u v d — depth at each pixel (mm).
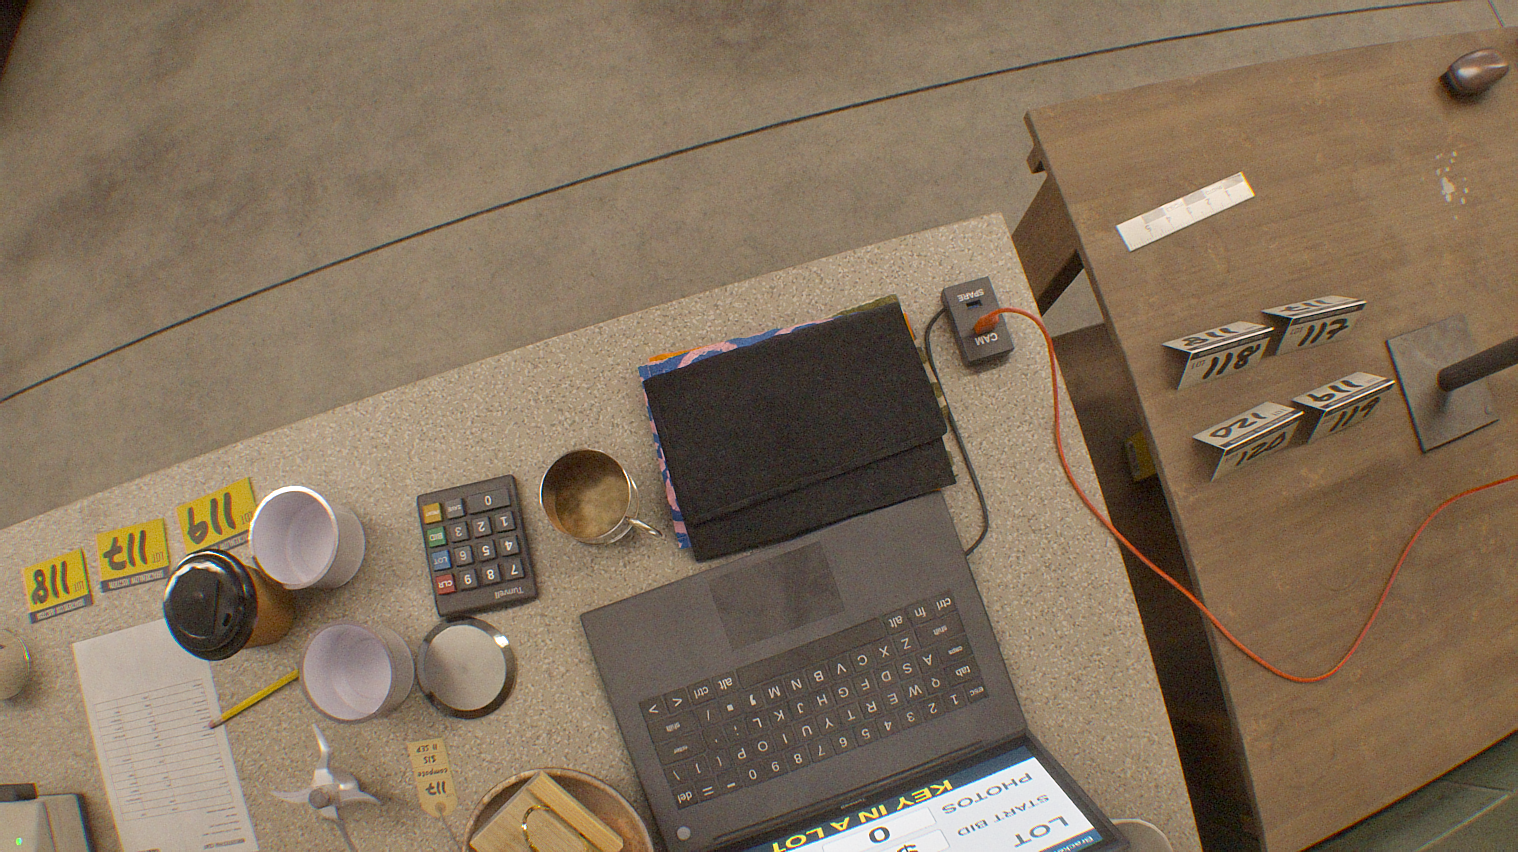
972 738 891
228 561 820
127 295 1766
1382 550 920
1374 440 938
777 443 920
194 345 1748
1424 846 824
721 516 918
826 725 892
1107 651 918
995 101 1810
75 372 1743
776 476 915
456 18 1848
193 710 911
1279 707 897
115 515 943
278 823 894
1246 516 927
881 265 978
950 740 891
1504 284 965
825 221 1773
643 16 1843
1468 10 1866
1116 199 978
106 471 1711
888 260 978
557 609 928
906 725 892
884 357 931
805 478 915
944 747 890
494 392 960
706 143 1799
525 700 915
